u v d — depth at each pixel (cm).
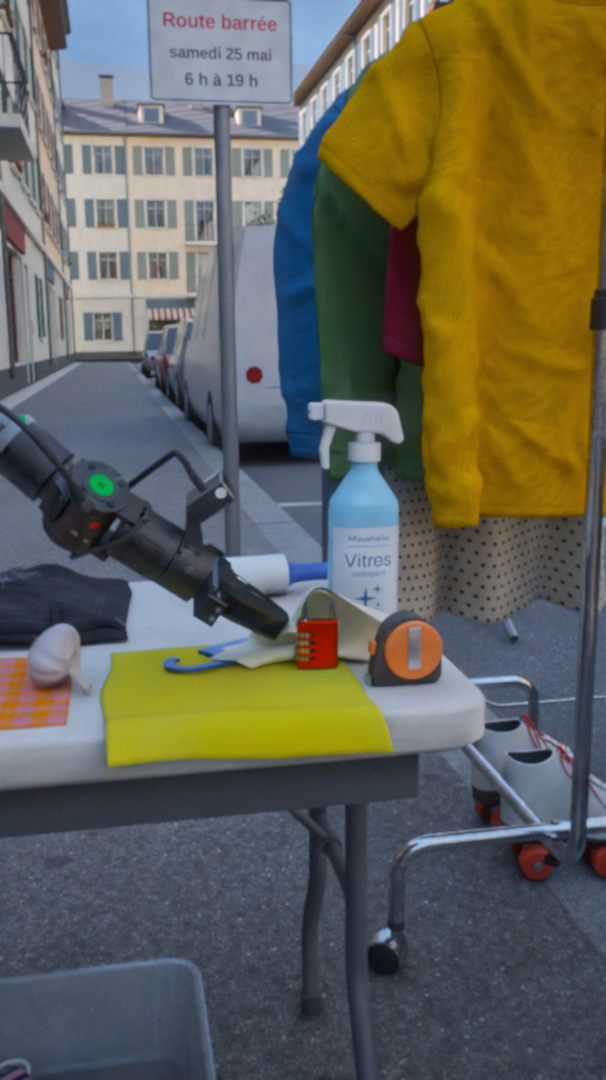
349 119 130.4
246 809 91.3
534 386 138.5
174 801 89.9
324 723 85.8
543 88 130.2
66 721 86.2
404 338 143.8
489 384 139.2
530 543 184.1
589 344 137.9
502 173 132.6
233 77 344.9
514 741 189.1
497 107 130.5
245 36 343.0
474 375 133.4
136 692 93.0
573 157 132.8
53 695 92.3
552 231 134.2
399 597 176.4
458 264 129.3
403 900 148.8
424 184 130.3
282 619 96.0
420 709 88.5
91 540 92.4
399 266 141.8
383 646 93.1
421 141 129.5
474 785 192.2
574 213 134.4
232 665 100.5
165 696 91.9
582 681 138.7
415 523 177.6
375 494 102.6
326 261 148.2
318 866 130.4
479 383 139.3
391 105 127.8
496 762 189.1
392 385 159.9
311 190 173.7
